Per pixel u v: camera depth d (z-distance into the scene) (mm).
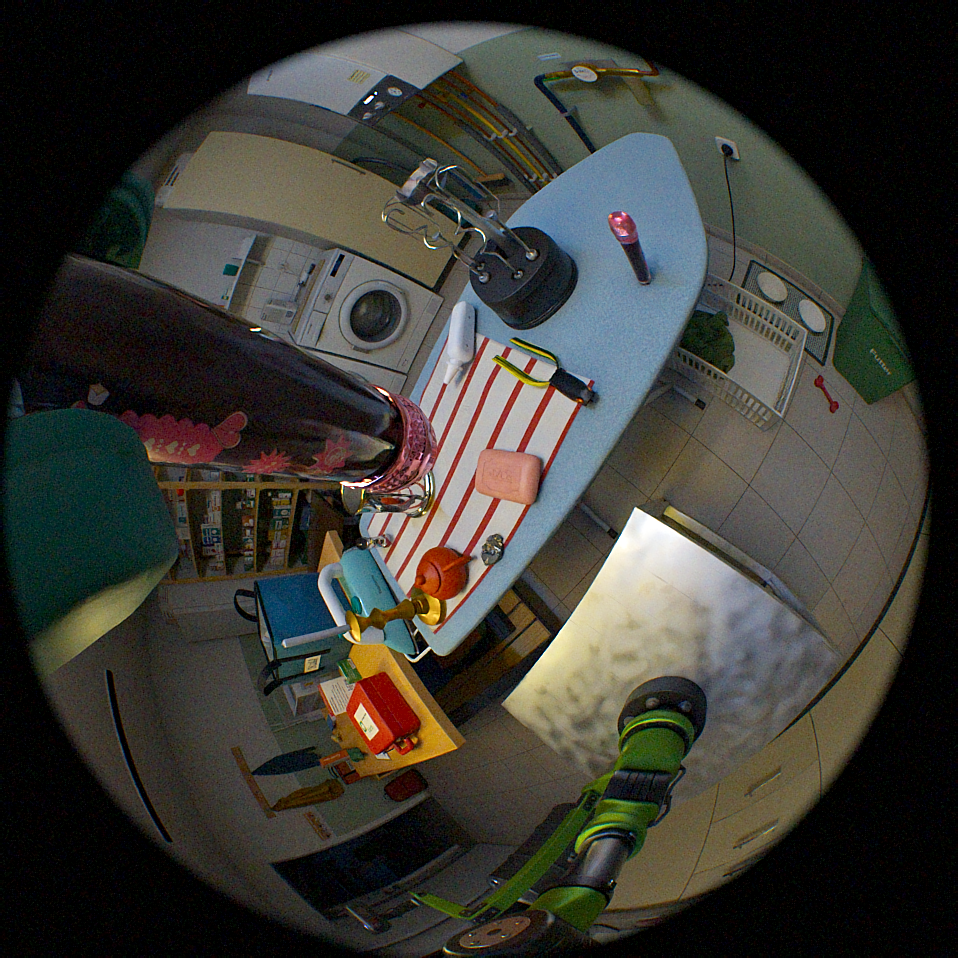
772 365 583
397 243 1315
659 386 939
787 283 409
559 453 349
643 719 301
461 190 1407
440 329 1769
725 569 317
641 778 196
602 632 454
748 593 284
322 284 1209
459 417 459
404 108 491
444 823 1887
